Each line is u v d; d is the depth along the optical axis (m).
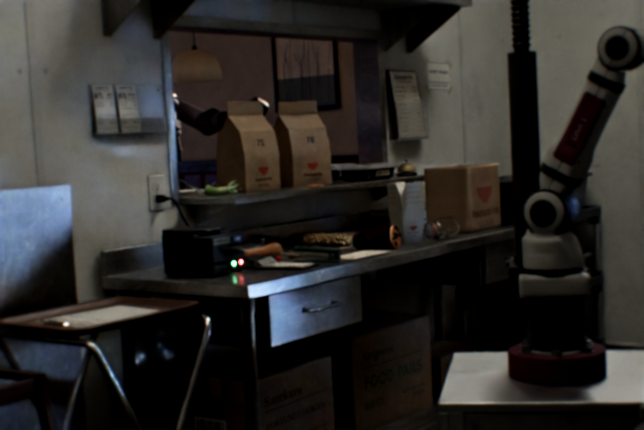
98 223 3.251
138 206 3.380
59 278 3.132
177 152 3.755
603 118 1.761
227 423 3.198
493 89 5.215
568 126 1.784
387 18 4.436
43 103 3.087
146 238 3.408
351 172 4.046
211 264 3.081
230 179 3.618
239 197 3.390
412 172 4.275
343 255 3.447
